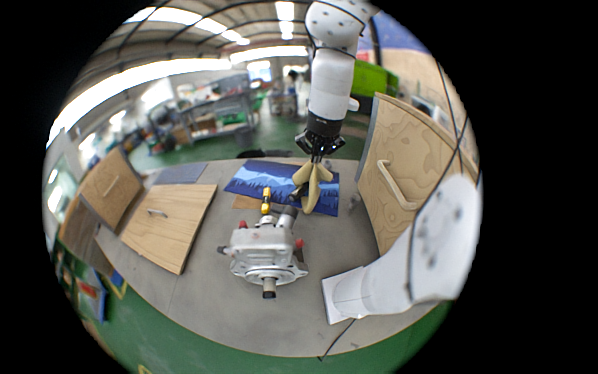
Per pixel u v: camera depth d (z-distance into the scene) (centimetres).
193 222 42.3
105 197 36.7
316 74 14.6
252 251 18.2
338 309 19.7
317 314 22.1
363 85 230.4
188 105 196.6
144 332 42.6
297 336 19.1
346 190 45.1
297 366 34.0
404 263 6.6
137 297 66.8
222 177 60.0
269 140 208.0
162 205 50.5
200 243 39.4
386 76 181.3
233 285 30.0
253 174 57.3
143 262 35.0
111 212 40.3
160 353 31.7
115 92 335.2
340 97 15.9
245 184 53.9
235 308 25.8
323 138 27.4
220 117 319.4
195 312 24.7
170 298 27.0
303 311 23.4
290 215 21.5
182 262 32.9
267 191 46.0
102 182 34.4
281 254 18.2
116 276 69.9
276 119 279.8
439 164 7.1
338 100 16.4
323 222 38.5
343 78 12.7
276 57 1709.0
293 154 158.7
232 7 284.7
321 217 39.8
